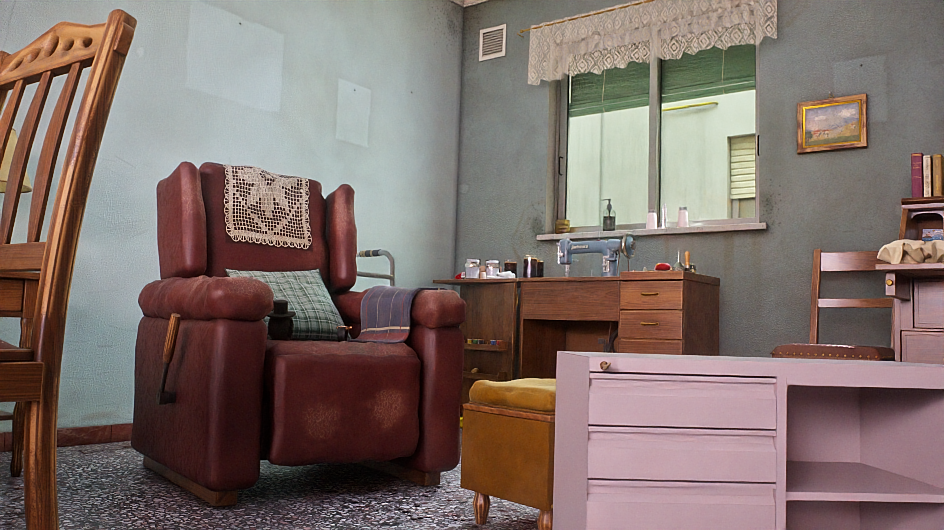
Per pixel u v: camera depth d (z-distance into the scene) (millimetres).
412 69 4674
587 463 1311
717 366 1332
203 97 3554
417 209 4680
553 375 4239
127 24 1173
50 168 1161
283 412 2168
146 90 3336
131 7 3289
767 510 1317
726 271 3910
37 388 1046
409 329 2513
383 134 4467
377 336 2640
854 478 1487
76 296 3083
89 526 1871
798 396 1700
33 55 1311
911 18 3502
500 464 1945
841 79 3660
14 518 1917
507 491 1918
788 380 1336
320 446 2220
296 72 3981
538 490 1837
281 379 2172
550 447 1824
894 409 1572
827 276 3625
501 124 4814
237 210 2829
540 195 4602
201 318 2201
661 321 3554
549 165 4614
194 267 2616
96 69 1141
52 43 1288
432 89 4814
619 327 3697
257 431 2132
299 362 2199
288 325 2463
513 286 4029
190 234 2631
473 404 2058
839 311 3582
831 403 1701
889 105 3528
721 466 1319
